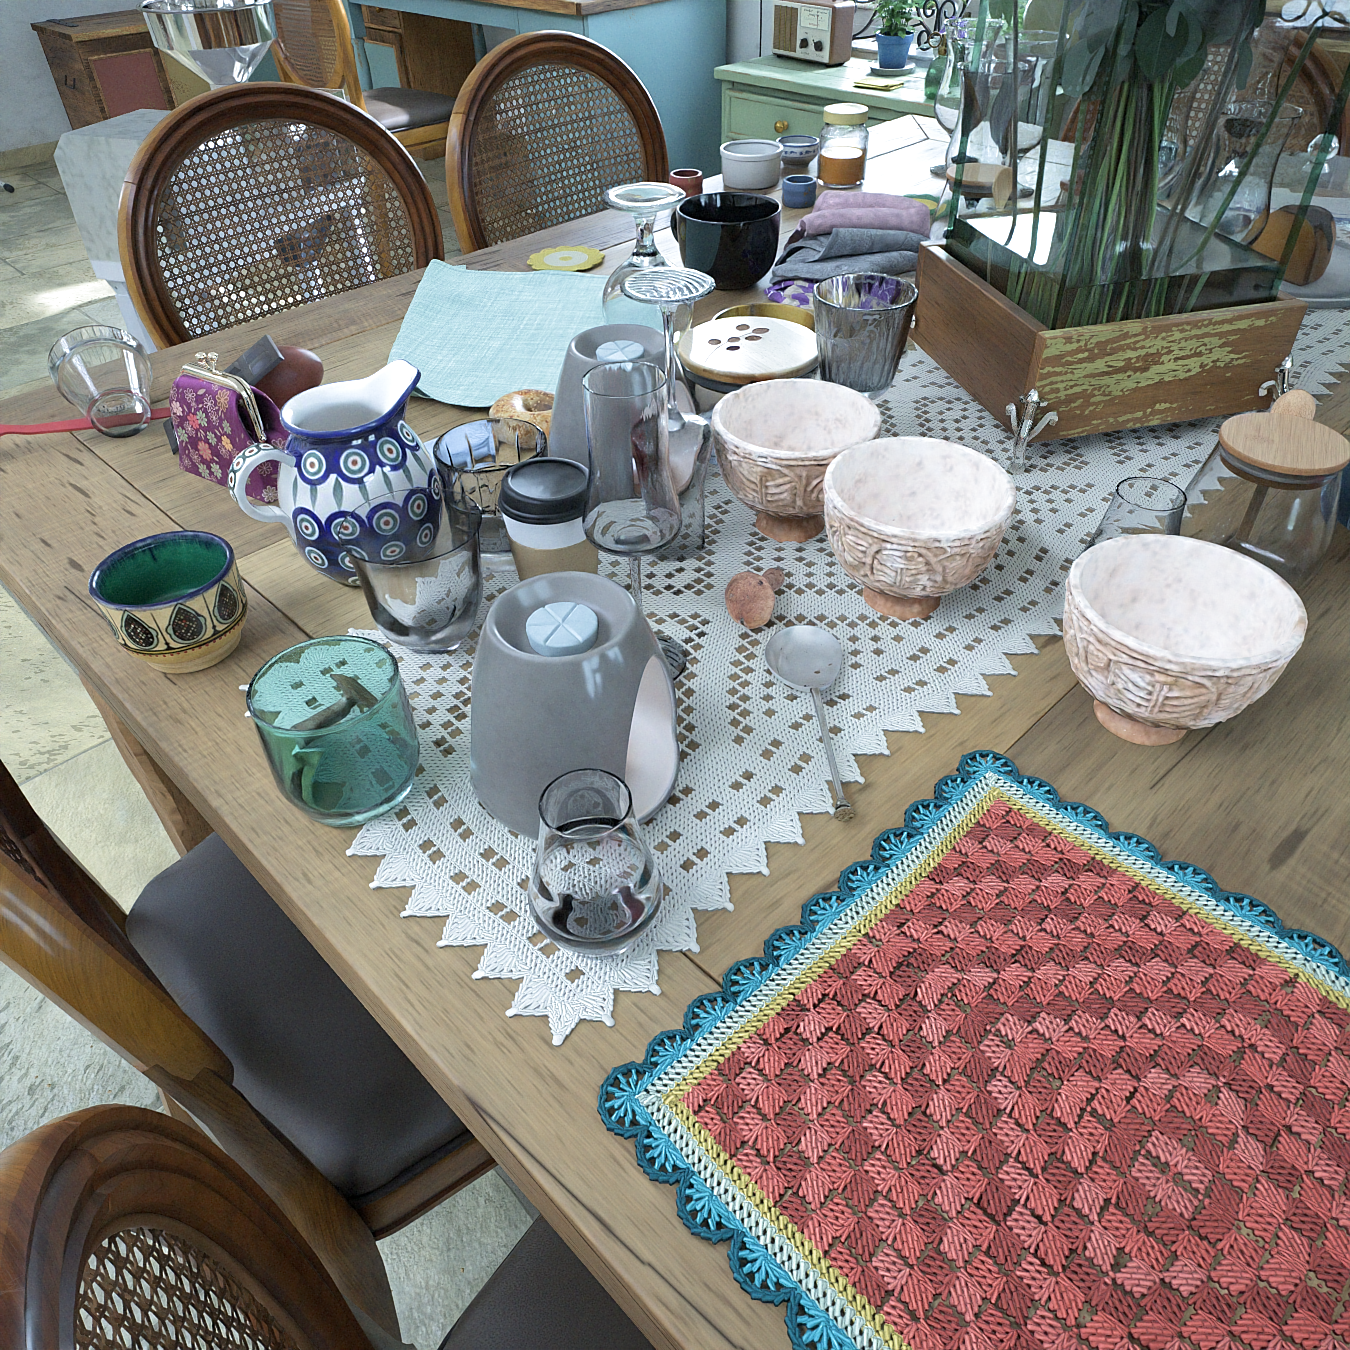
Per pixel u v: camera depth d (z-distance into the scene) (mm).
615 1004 492
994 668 669
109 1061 1318
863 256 1135
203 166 1295
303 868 560
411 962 513
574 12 3101
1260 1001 485
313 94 1334
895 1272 397
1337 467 638
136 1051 507
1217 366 847
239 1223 457
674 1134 440
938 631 700
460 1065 470
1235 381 862
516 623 542
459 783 602
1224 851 554
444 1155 795
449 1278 1114
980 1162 431
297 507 708
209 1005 860
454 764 614
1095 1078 458
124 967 490
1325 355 1019
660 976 503
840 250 1119
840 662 665
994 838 559
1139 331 808
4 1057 1326
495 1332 671
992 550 659
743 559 771
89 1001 477
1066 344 799
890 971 501
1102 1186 420
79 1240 311
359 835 574
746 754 617
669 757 606
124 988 489
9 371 2969
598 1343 657
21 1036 1348
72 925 469
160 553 704
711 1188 425
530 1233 727
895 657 680
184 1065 538
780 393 799
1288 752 609
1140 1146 435
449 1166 810
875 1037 471
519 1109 454
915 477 729
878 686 659
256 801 598
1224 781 592
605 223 1398
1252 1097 448
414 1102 792
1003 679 665
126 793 1677
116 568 684
